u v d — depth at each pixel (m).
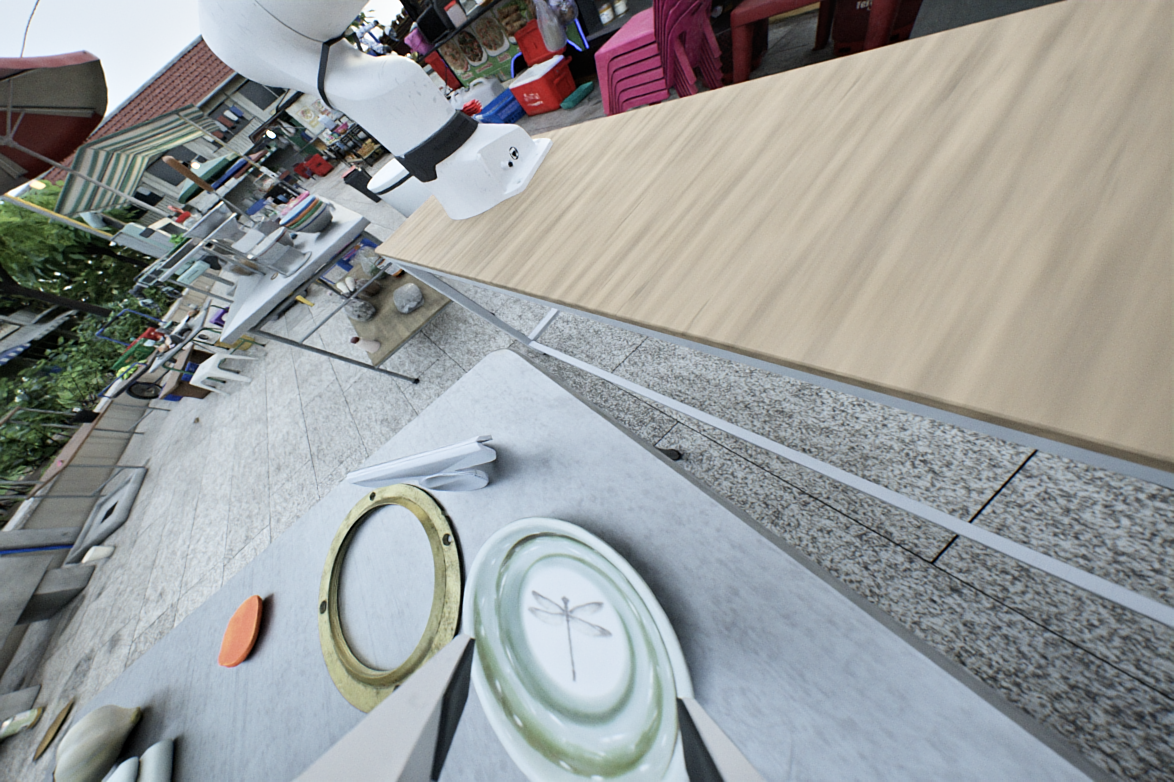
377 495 0.246
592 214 0.331
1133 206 0.135
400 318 1.313
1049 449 0.127
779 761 0.100
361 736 0.066
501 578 0.161
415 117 0.370
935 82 0.217
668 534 0.146
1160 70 0.158
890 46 0.257
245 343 2.995
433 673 0.088
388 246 0.609
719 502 0.144
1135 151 0.145
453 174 0.432
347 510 0.256
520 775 0.126
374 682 0.168
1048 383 0.119
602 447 0.184
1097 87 0.167
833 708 0.101
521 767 0.113
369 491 0.256
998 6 0.676
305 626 0.214
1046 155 0.161
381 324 1.369
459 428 0.247
